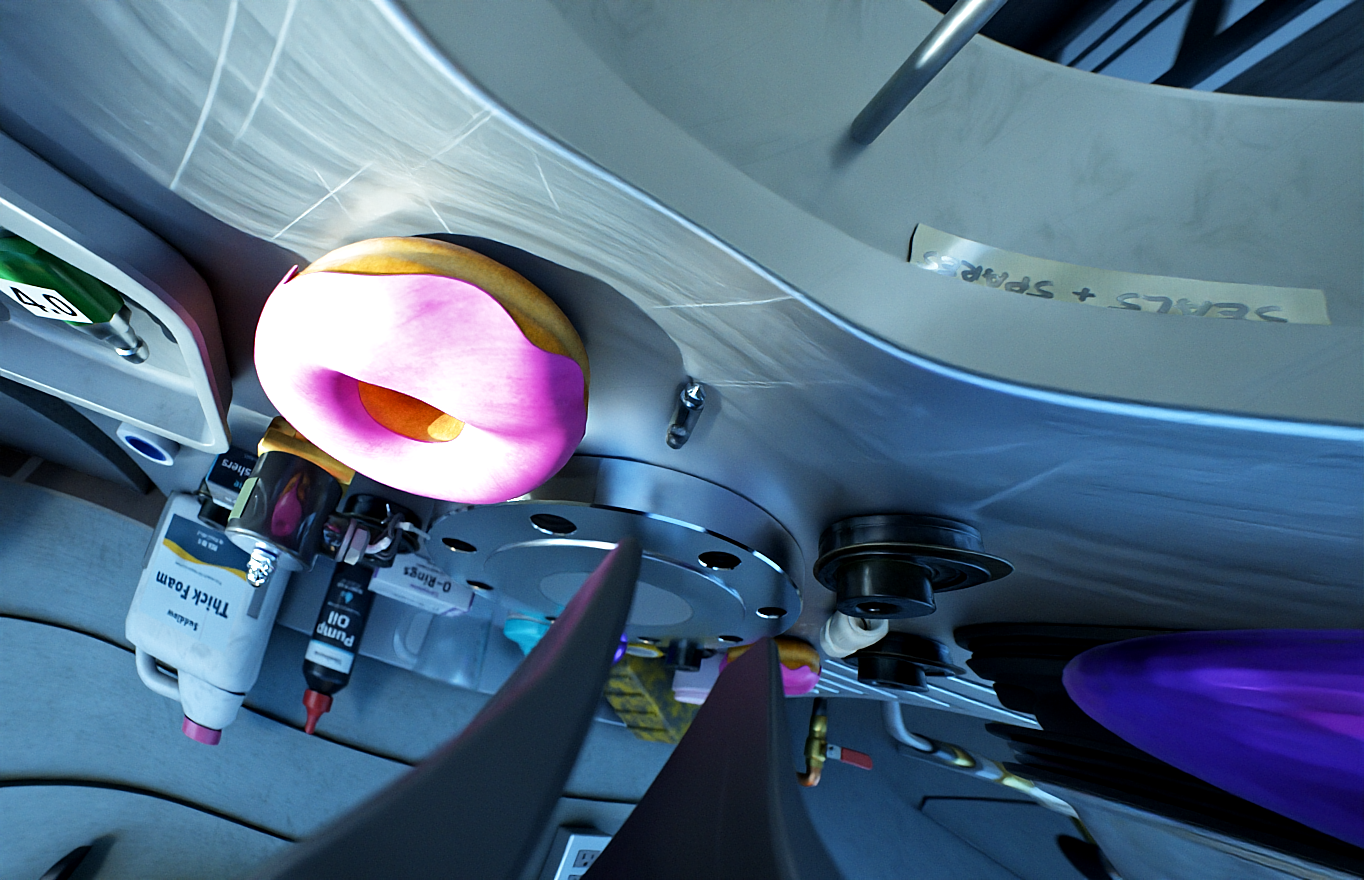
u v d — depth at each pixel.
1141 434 0.103
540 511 0.191
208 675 0.368
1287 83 0.630
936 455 0.112
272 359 0.108
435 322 0.091
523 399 0.105
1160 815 0.173
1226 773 0.089
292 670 0.514
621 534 0.189
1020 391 0.095
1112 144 0.149
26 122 0.104
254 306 0.137
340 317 0.090
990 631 0.202
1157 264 0.139
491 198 0.085
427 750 0.537
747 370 0.110
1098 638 0.183
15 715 0.413
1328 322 0.138
